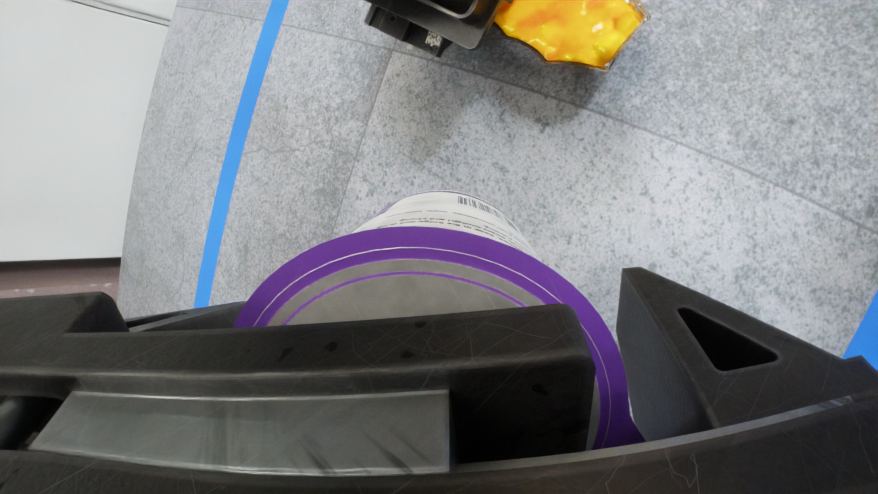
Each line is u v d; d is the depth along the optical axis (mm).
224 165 440
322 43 363
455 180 299
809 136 190
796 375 60
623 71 240
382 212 109
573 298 68
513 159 277
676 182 228
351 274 68
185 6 500
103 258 979
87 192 813
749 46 203
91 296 53
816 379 58
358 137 342
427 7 222
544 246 269
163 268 523
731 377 63
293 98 382
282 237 392
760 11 197
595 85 249
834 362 60
